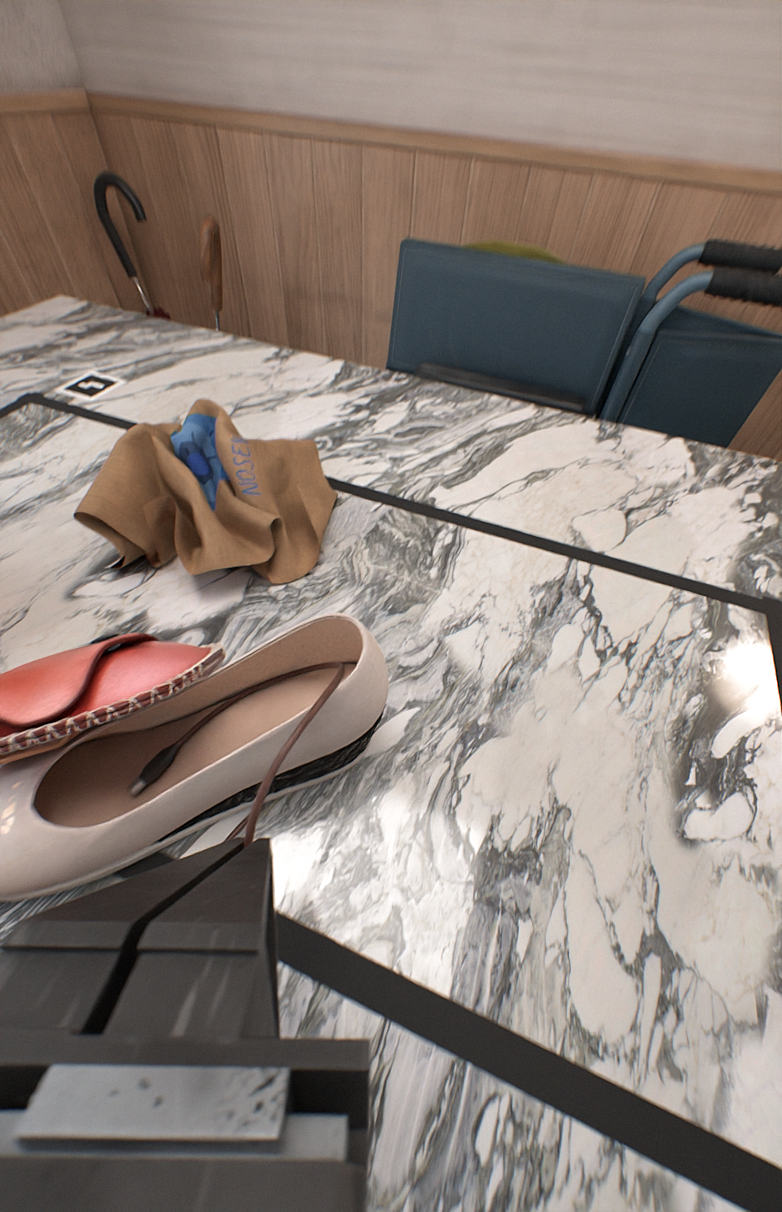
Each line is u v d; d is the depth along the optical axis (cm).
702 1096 20.5
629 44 62.1
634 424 73.5
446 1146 19.2
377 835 26.7
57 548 40.0
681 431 74.1
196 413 39.1
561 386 75.1
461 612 37.7
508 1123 19.7
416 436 54.6
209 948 9.4
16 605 35.9
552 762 30.0
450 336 76.7
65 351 64.1
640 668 35.1
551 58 65.4
